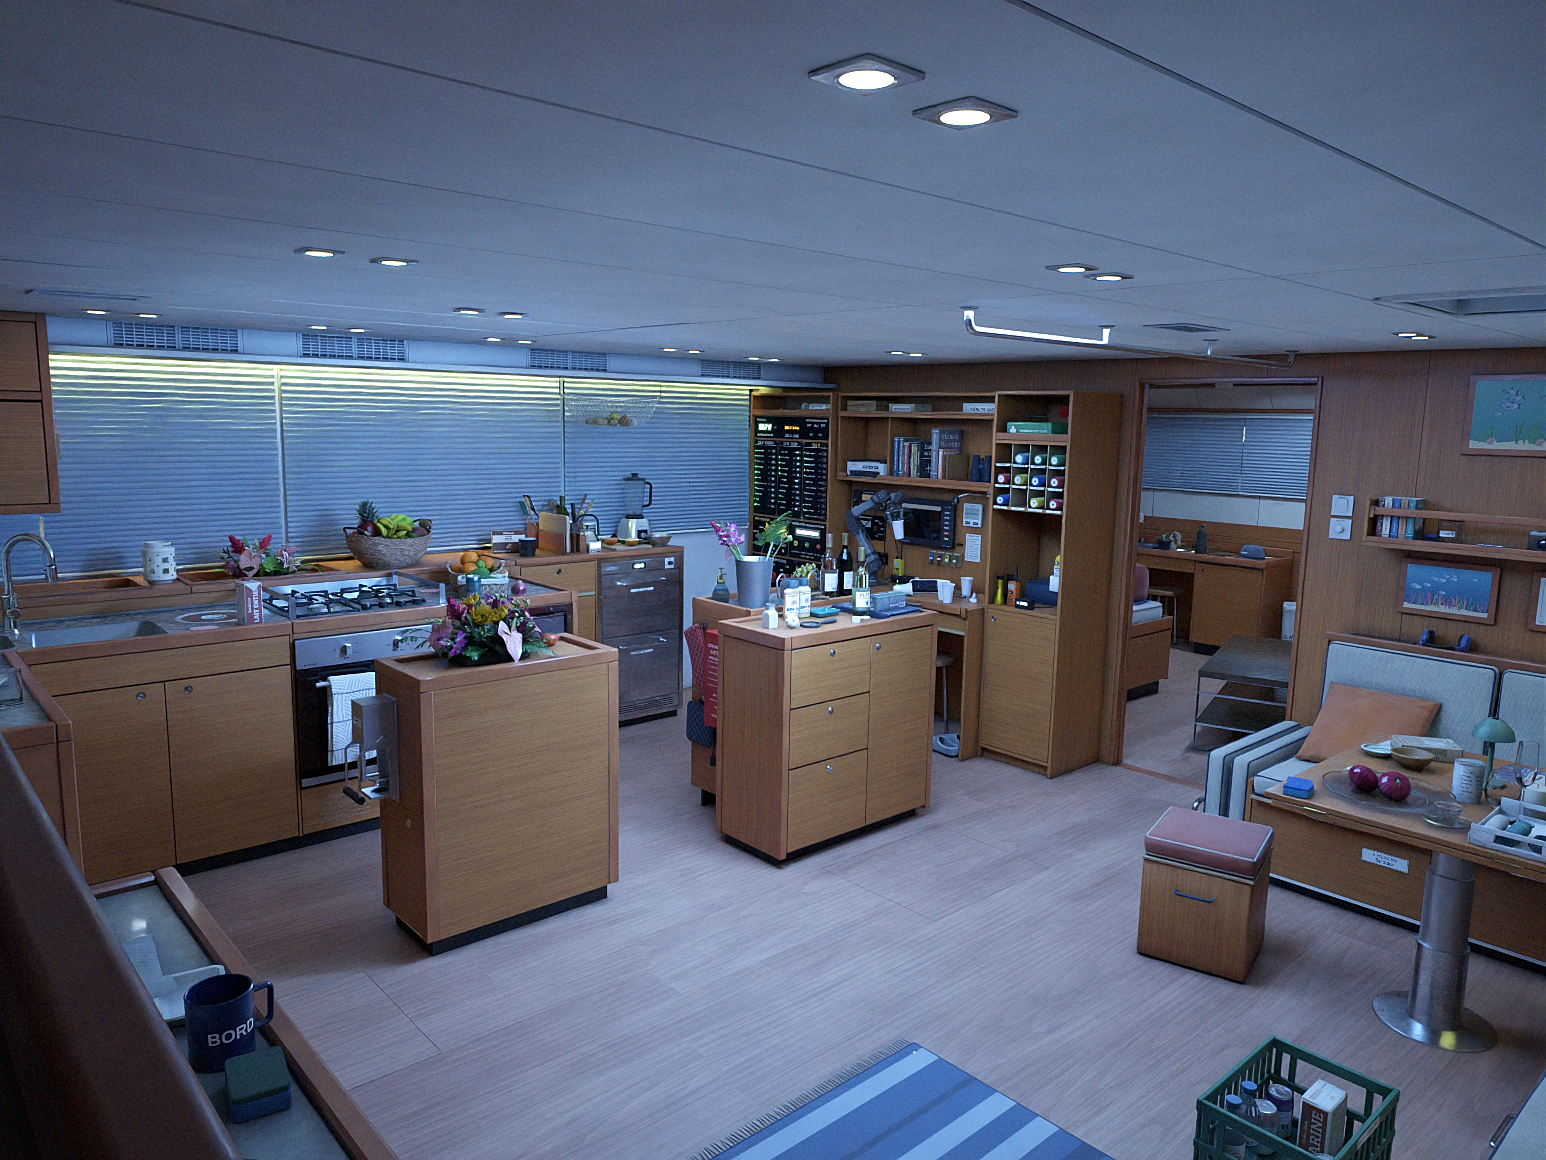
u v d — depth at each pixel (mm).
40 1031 159
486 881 3488
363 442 5252
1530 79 965
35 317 3865
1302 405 7856
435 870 3357
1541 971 3457
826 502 6476
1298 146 1212
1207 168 1325
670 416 6476
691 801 4842
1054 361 5537
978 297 2768
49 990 167
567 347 5294
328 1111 1252
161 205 1721
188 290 3025
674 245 2019
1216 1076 2879
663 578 5983
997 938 3621
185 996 1343
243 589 4018
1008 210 1616
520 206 1666
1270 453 8077
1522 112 1065
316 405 5082
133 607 4240
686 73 999
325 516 5178
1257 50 905
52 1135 152
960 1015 3148
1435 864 3094
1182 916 3431
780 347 4948
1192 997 3274
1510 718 3910
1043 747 5252
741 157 1319
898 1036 3034
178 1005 1480
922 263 2185
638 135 1225
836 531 6513
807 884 4008
